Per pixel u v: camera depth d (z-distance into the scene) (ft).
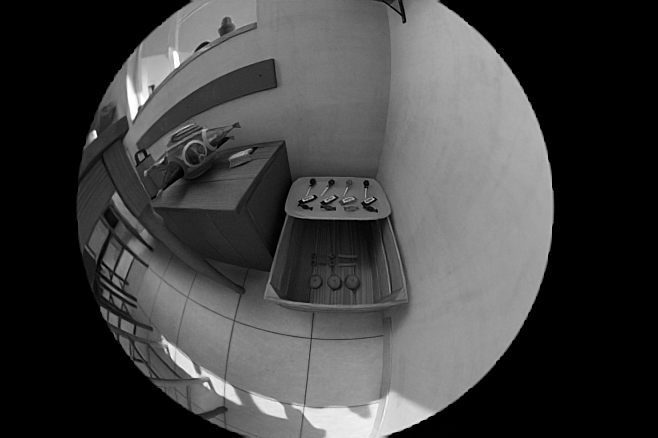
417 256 1.007
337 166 2.188
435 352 0.366
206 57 0.840
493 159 0.271
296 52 1.028
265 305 1.630
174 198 1.089
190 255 0.897
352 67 1.133
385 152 1.773
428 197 0.908
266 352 1.120
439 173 0.753
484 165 0.342
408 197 1.236
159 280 1.572
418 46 0.429
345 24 0.673
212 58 0.889
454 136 0.533
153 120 1.315
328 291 1.743
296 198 1.838
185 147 0.975
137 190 0.403
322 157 2.099
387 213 1.496
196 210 0.943
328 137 1.864
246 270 2.026
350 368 0.936
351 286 1.666
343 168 2.203
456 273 0.516
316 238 2.452
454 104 0.433
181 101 1.216
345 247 2.242
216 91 1.259
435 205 0.819
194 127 1.071
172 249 0.733
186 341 0.903
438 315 0.540
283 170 1.943
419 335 0.633
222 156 1.761
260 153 1.609
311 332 1.361
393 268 1.194
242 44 0.843
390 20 0.449
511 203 0.182
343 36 0.821
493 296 0.181
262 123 1.746
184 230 1.448
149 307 1.012
